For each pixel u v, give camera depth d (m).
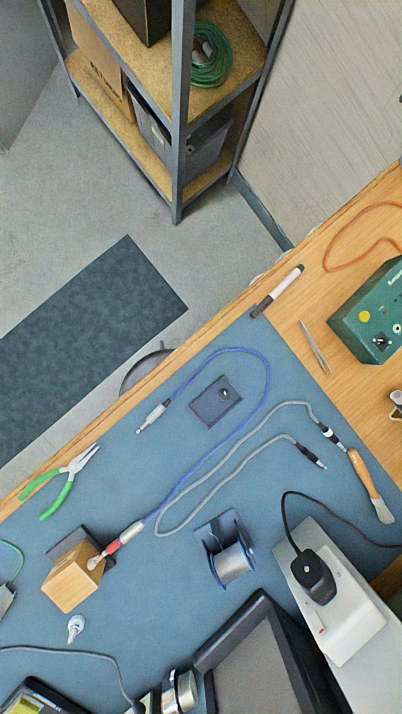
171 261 1.286
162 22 0.661
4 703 0.420
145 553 0.438
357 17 0.566
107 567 0.420
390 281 0.398
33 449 1.276
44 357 1.247
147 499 0.432
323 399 0.453
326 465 0.463
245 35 0.722
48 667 0.433
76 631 0.418
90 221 1.233
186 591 0.450
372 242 0.446
